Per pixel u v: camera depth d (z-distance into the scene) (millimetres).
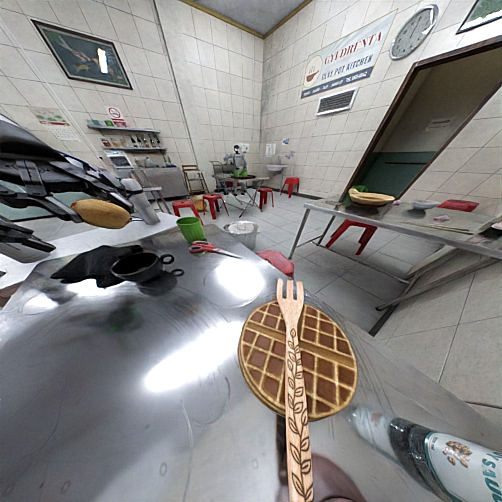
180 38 2186
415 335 525
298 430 138
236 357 225
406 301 879
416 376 205
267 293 330
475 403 248
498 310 375
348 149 2523
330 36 2052
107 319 279
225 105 3032
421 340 479
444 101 2279
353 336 251
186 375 207
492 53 1873
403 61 1716
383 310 983
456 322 442
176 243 523
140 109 2470
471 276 613
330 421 170
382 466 146
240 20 2358
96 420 172
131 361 221
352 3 1787
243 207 2985
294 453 128
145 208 849
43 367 215
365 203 812
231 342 243
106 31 1890
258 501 131
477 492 106
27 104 1935
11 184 2062
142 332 258
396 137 2833
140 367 215
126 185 731
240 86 2956
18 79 1802
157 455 152
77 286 350
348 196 1092
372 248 1643
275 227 2138
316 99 2523
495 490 99
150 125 2656
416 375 206
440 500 131
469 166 1722
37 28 1666
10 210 2213
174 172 3012
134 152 2781
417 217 735
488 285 487
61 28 1731
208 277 375
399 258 1480
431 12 1459
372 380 201
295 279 1233
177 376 206
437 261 964
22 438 161
